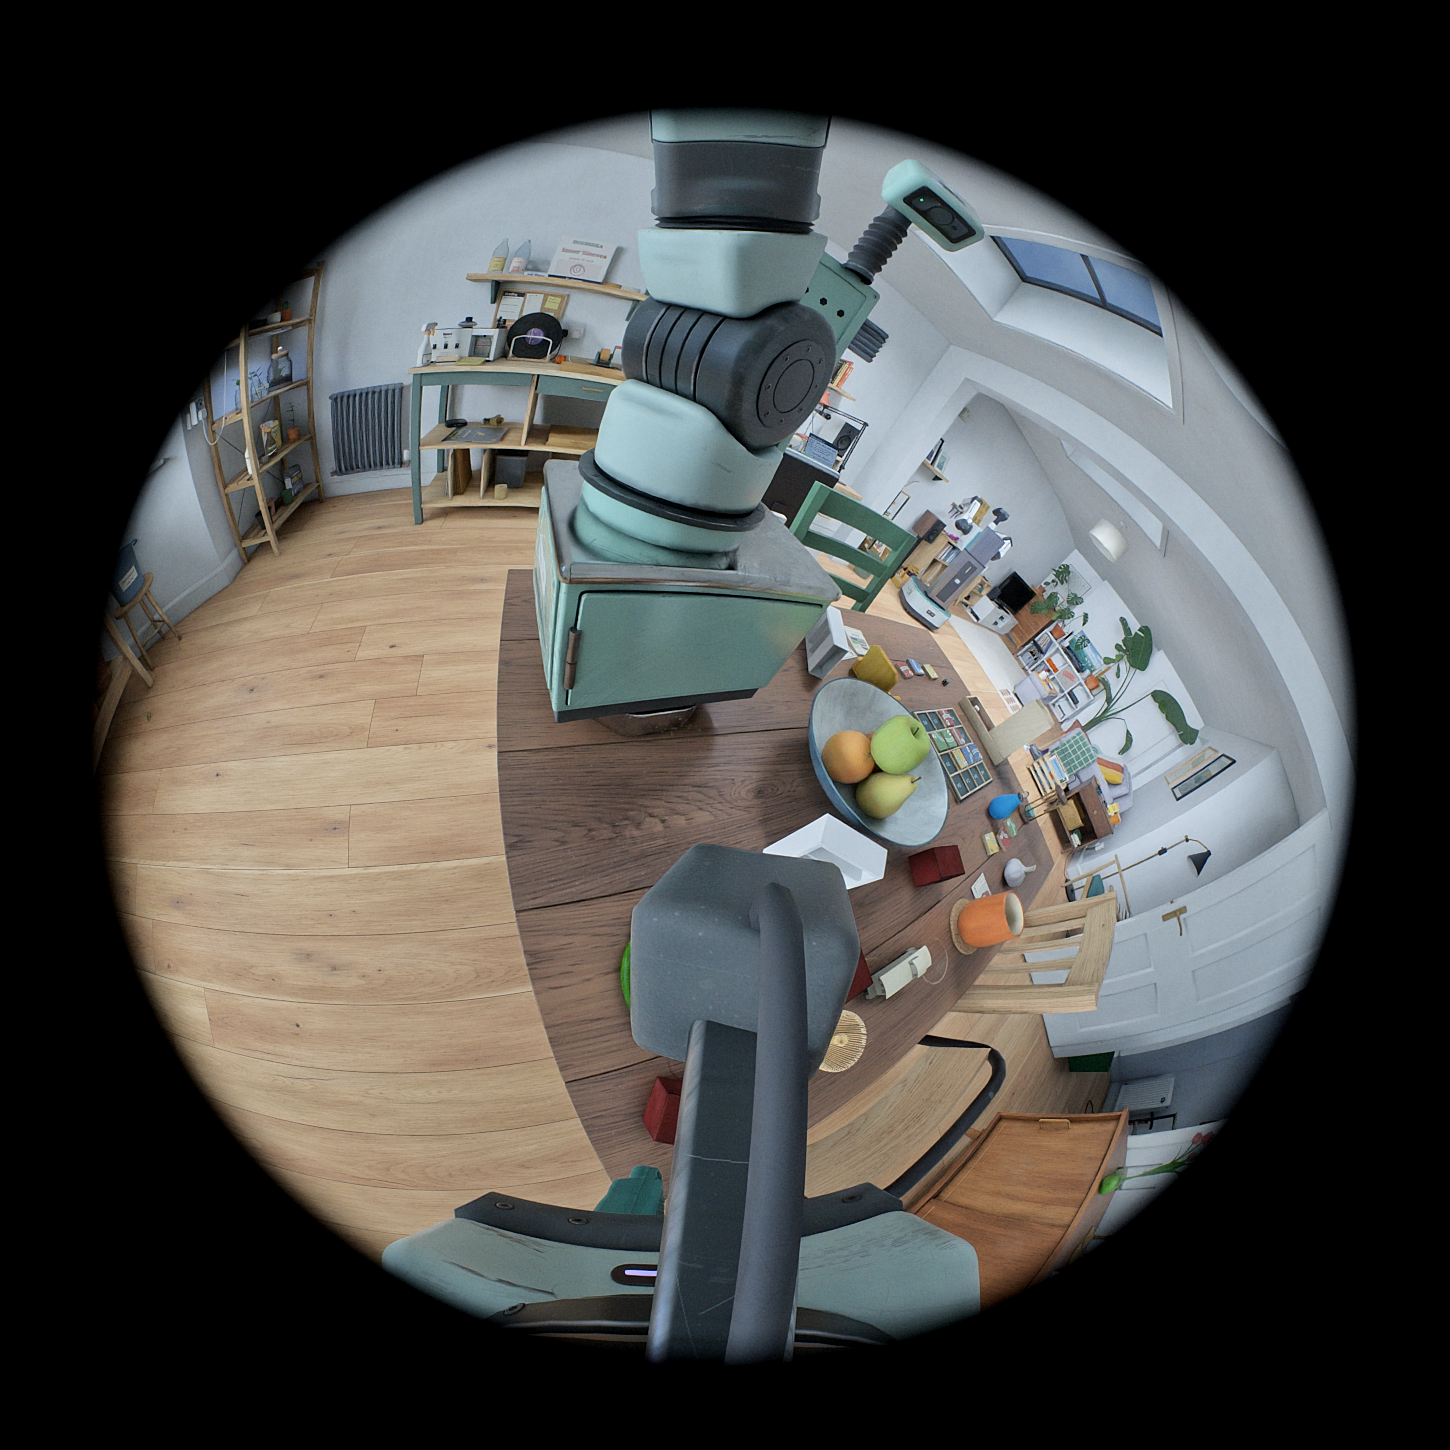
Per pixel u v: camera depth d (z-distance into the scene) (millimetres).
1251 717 836
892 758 432
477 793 949
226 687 540
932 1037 416
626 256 760
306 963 435
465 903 779
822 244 70
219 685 516
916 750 415
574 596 216
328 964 478
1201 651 1427
